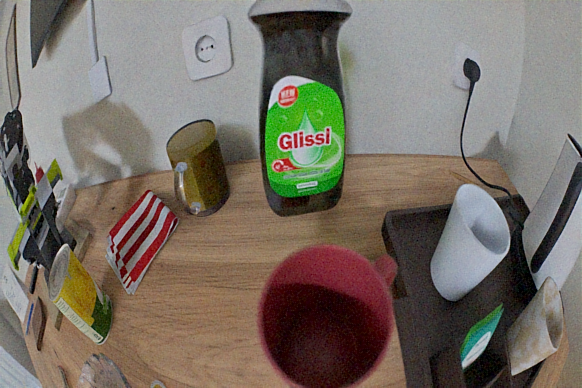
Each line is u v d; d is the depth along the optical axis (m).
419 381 0.117
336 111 0.208
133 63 0.249
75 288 0.105
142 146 0.356
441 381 0.110
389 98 0.329
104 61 0.216
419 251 0.226
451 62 0.270
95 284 0.155
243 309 0.201
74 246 0.208
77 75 0.201
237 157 0.393
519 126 0.280
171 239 0.260
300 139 0.221
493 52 0.225
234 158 0.394
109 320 0.157
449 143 0.378
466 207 0.180
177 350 0.163
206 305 0.201
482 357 0.111
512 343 0.089
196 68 0.275
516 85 0.246
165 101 0.309
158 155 0.374
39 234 0.109
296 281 0.149
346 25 0.259
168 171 0.370
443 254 0.173
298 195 0.263
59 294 0.075
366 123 0.359
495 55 0.227
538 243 0.115
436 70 0.286
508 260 0.183
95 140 0.319
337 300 0.172
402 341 0.146
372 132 0.370
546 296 0.064
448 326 0.158
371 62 0.293
